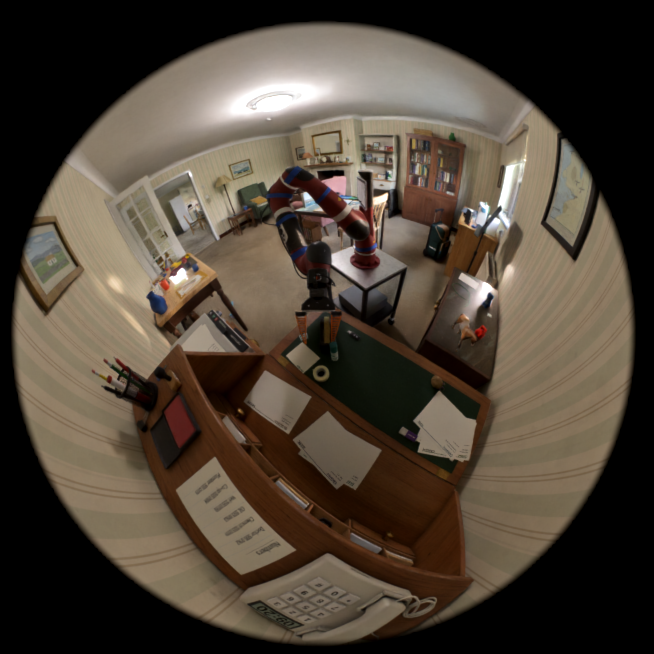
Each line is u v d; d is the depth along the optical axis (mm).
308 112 1472
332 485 404
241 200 3374
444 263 2110
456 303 893
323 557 112
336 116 1797
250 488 197
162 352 793
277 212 660
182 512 148
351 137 2182
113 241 670
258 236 3248
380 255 1175
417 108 895
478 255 1429
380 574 83
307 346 694
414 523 282
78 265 186
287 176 535
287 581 72
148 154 670
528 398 293
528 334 422
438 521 250
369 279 1028
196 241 4214
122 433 195
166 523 109
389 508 334
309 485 409
